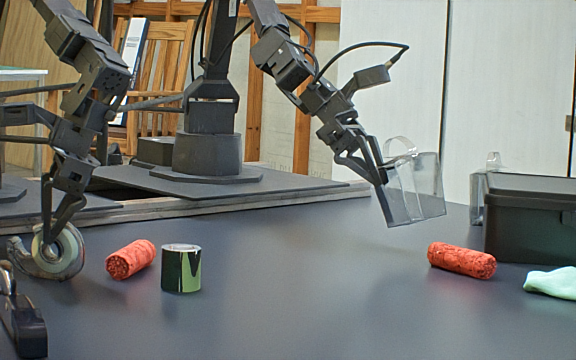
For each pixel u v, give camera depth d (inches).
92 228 64.59
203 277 53.62
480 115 165.40
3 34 310.02
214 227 67.17
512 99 160.81
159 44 273.57
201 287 51.54
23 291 48.53
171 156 80.98
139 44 245.13
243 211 73.58
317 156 234.68
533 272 55.28
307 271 56.23
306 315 47.45
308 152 236.24
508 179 65.44
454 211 78.14
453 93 168.97
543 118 156.93
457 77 168.18
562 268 58.26
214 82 77.36
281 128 242.41
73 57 51.41
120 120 241.86
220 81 77.55
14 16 301.79
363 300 50.65
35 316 39.57
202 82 77.06
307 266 57.43
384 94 179.51
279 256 59.60
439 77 170.81
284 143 241.99
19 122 48.94
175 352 40.92
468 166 167.71
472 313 49.04
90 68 49.92
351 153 64.52
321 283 53.69
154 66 275.59
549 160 156.62
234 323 45.53
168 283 50.44
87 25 52.51
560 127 154.84
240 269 55.87
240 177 77.21
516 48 159.62
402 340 44.18
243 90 251.00
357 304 49.84
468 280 55.84
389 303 50.29
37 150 199.68
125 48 246.29
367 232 68.16
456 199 169.83
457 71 168.10
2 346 39.98
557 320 48.24
